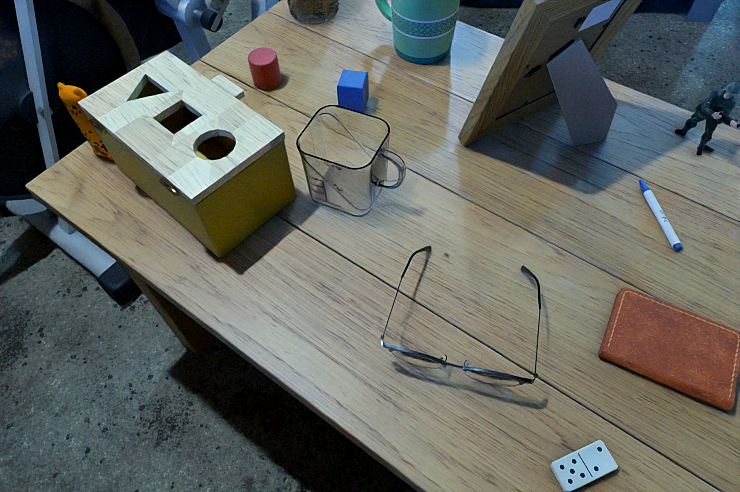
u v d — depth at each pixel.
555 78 0.555
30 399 0.950
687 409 0.458
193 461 0.884
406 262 0.548
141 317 1.034
